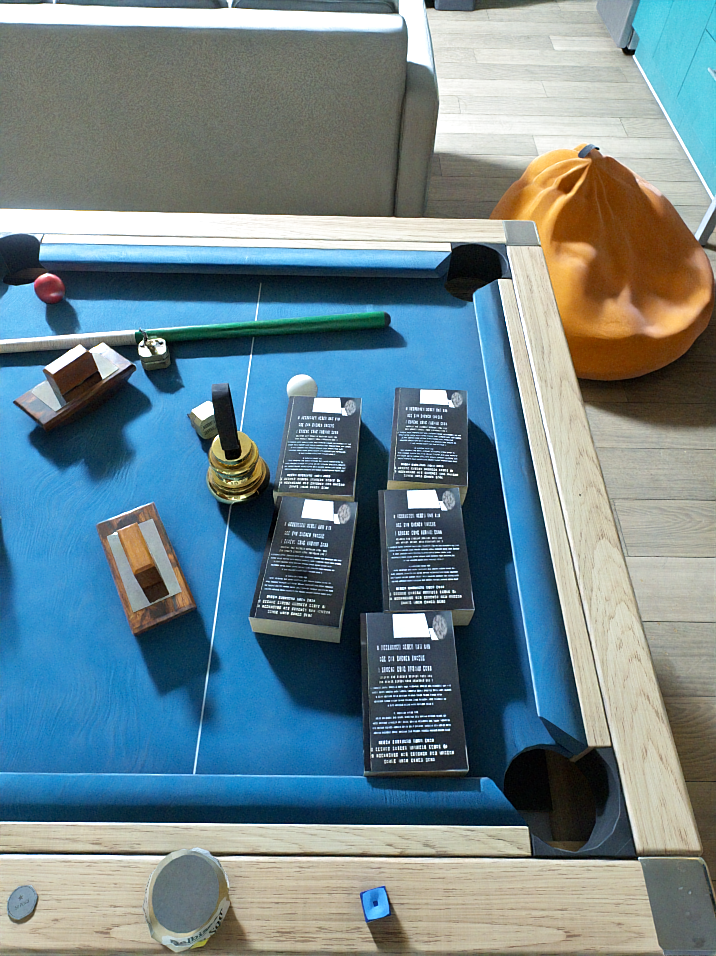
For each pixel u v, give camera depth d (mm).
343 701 738
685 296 2088
